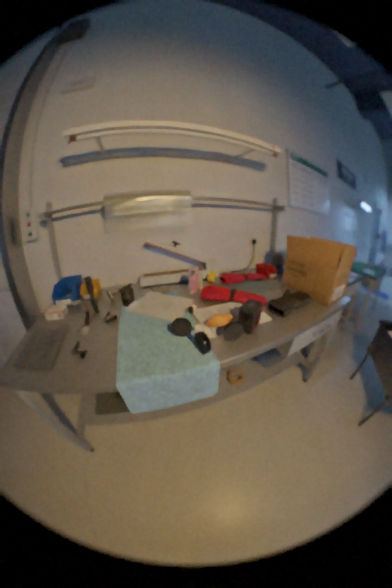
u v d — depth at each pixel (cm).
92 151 73.9
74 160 71.9
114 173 84.5
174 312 72.2
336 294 69.3
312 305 71.5
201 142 92.8
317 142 118.7
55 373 35.2
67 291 91.2
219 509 26.6
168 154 90.2
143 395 39.1
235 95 81.7
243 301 76.6
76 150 69.6
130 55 42.6
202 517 22.3
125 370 41.0
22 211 68.6
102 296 89.2
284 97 89.2
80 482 30.3
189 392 44.3
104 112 64.5
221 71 68.0
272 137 104.5
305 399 86.5
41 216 65.2
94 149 73.9
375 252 283.7
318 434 56.5
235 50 54.3
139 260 108.6
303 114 101.3
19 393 29.3
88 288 73.2
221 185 108.3
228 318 60.7
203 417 87.8
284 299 69.4
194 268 87.0
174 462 57.1
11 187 53.8
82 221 87.9
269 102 89.6
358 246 217.1
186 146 91.3
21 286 73.1
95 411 70.3
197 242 117.4
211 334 57.7
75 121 60.0
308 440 55.5
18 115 29.7
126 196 77.4
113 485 36.1
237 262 133.7
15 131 35.9
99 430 70.4
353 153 145.2
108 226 94.8
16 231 67.3
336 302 71.3
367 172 175.3
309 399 85.3
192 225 112.2
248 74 72.3
